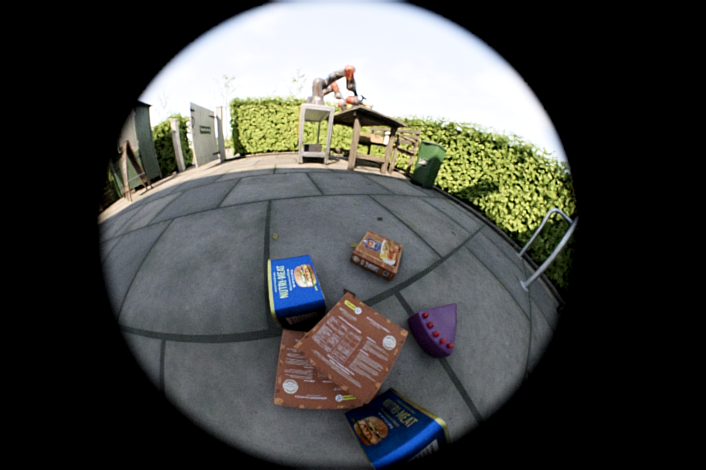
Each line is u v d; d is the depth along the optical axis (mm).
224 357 122
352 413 77
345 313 185
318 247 394
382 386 129
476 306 248
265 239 388
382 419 55
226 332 161
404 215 665
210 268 259
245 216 471
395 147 1555
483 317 213
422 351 177
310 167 1345
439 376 125
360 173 1387
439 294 294
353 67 727
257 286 261
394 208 717
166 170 1397
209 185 753
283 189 736
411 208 771
